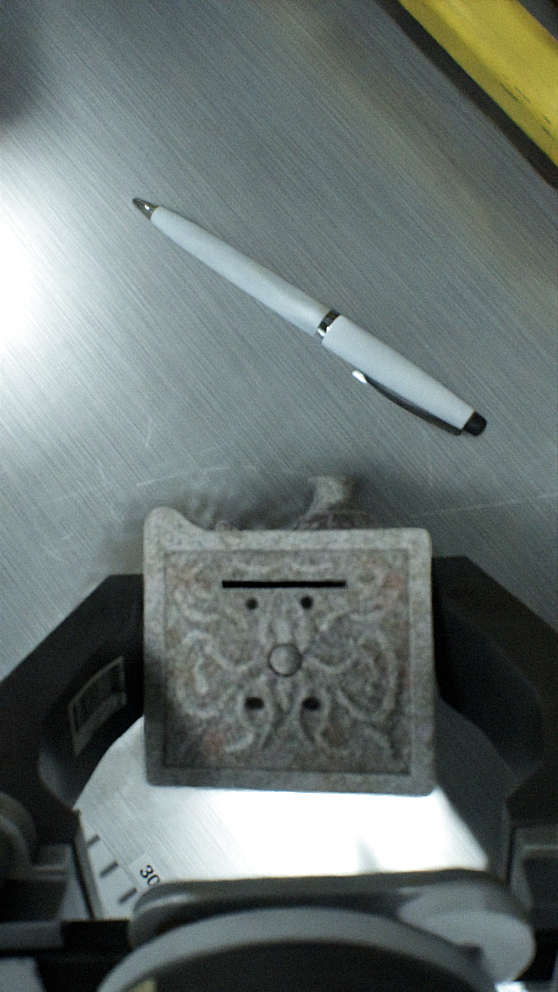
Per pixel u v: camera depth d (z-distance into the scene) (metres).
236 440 0.270
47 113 0.289
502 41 0.213
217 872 0.260
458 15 0.216
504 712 0.164
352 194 0.270
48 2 0.292
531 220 0.261
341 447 0.264
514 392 0.257
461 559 0.191
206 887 0.104
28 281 0.285
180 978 0.092
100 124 0.285
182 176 0.279
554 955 0.116
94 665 0.170
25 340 0.283
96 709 0.172
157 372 0.275
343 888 0.103
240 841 0.260
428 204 0.266
